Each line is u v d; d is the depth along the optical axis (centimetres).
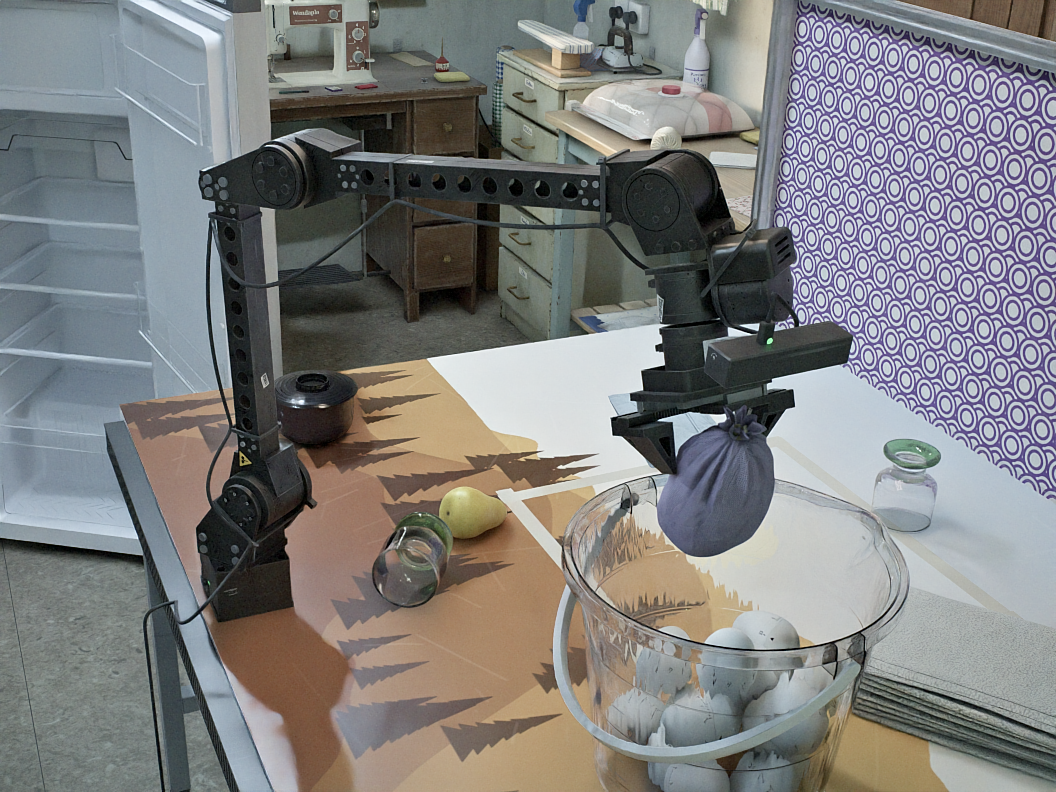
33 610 285.1
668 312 113.8
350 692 144.2
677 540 116.8
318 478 186.3
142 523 174.6
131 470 187.3
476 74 464.9
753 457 112.0
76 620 282.4
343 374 199.3
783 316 111.2
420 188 123.7
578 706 122.8
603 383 217.4
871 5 200.9
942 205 197.9
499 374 219.3
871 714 142.5
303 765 133.6
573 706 122.5
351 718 140.4
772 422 118.2
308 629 154.3
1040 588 166.7
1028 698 137.2
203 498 180.3
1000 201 187.0
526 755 136.0
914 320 207.6
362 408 206.5
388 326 431.9
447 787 131.4
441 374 218.6
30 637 276.5
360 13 401.1
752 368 103.2
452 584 163.6
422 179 123.2
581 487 186.3
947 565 170.9
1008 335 189.5
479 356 225.6
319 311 441.6
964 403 200.1
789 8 222.6
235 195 132.2
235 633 153.1
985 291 192.4
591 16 403.6
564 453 195.2
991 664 142.0
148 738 249.6
